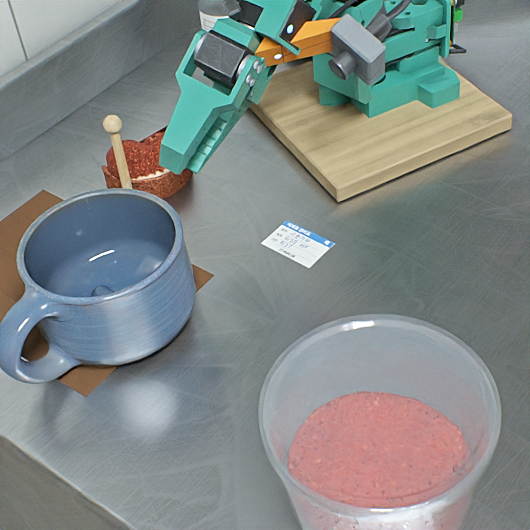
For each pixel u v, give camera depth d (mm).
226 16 789
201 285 643
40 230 601
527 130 747
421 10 720
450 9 722
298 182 719
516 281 626
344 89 712
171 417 563
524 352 581
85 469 540
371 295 626
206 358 595
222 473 532
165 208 600
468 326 600
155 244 639
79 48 787
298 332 606
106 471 538
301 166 733
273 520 508
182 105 592
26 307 544
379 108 746
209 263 659
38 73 760
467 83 774
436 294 622
